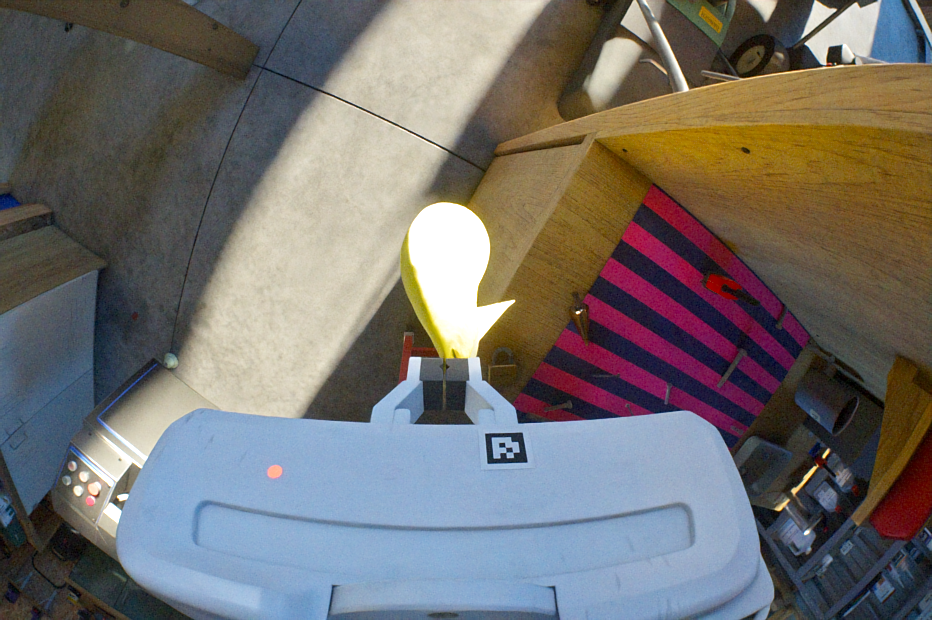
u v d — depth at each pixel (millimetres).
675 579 69
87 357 1365
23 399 899
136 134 1184
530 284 519
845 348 436
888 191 113
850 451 497
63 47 963
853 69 101
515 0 1106
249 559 76
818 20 1013
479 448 112
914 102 63
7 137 1056
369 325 1502
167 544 71
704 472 97
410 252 294
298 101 1207
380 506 94
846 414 520
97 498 838
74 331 1209
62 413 1213
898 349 240
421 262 259
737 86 207
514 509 93
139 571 58
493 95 1231
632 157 430
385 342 1529
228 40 917
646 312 538
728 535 76
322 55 1154
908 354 220
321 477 101
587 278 519
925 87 54
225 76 1148
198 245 1362
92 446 903
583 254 508
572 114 1070
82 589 1159
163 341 1498
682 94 282
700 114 247
